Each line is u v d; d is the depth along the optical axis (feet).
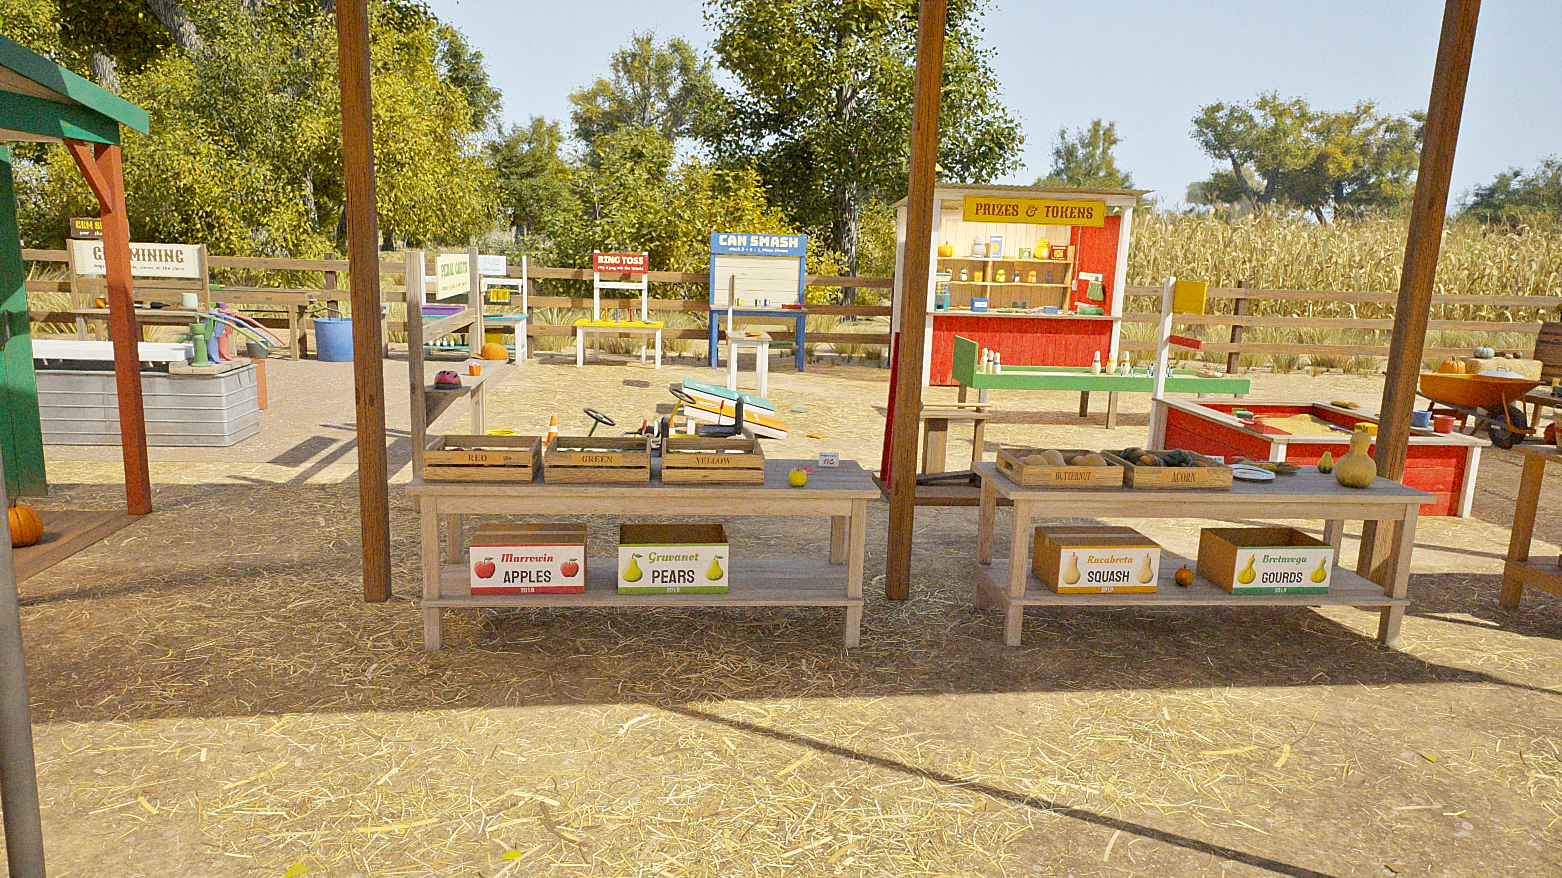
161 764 10.699
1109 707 12.744
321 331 40.875
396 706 12.113
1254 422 22.663
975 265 45.324
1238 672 13.958
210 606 15.031
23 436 20.042
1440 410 33.502
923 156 14.933
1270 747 11.887
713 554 14.068
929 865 9.394
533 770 10.787
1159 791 10.800
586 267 52.976
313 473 23.067
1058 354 40.544
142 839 9.422
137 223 64.226
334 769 10.691
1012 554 14.354
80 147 17.343
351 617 14.779
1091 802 10.560
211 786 10.314
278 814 9.864
